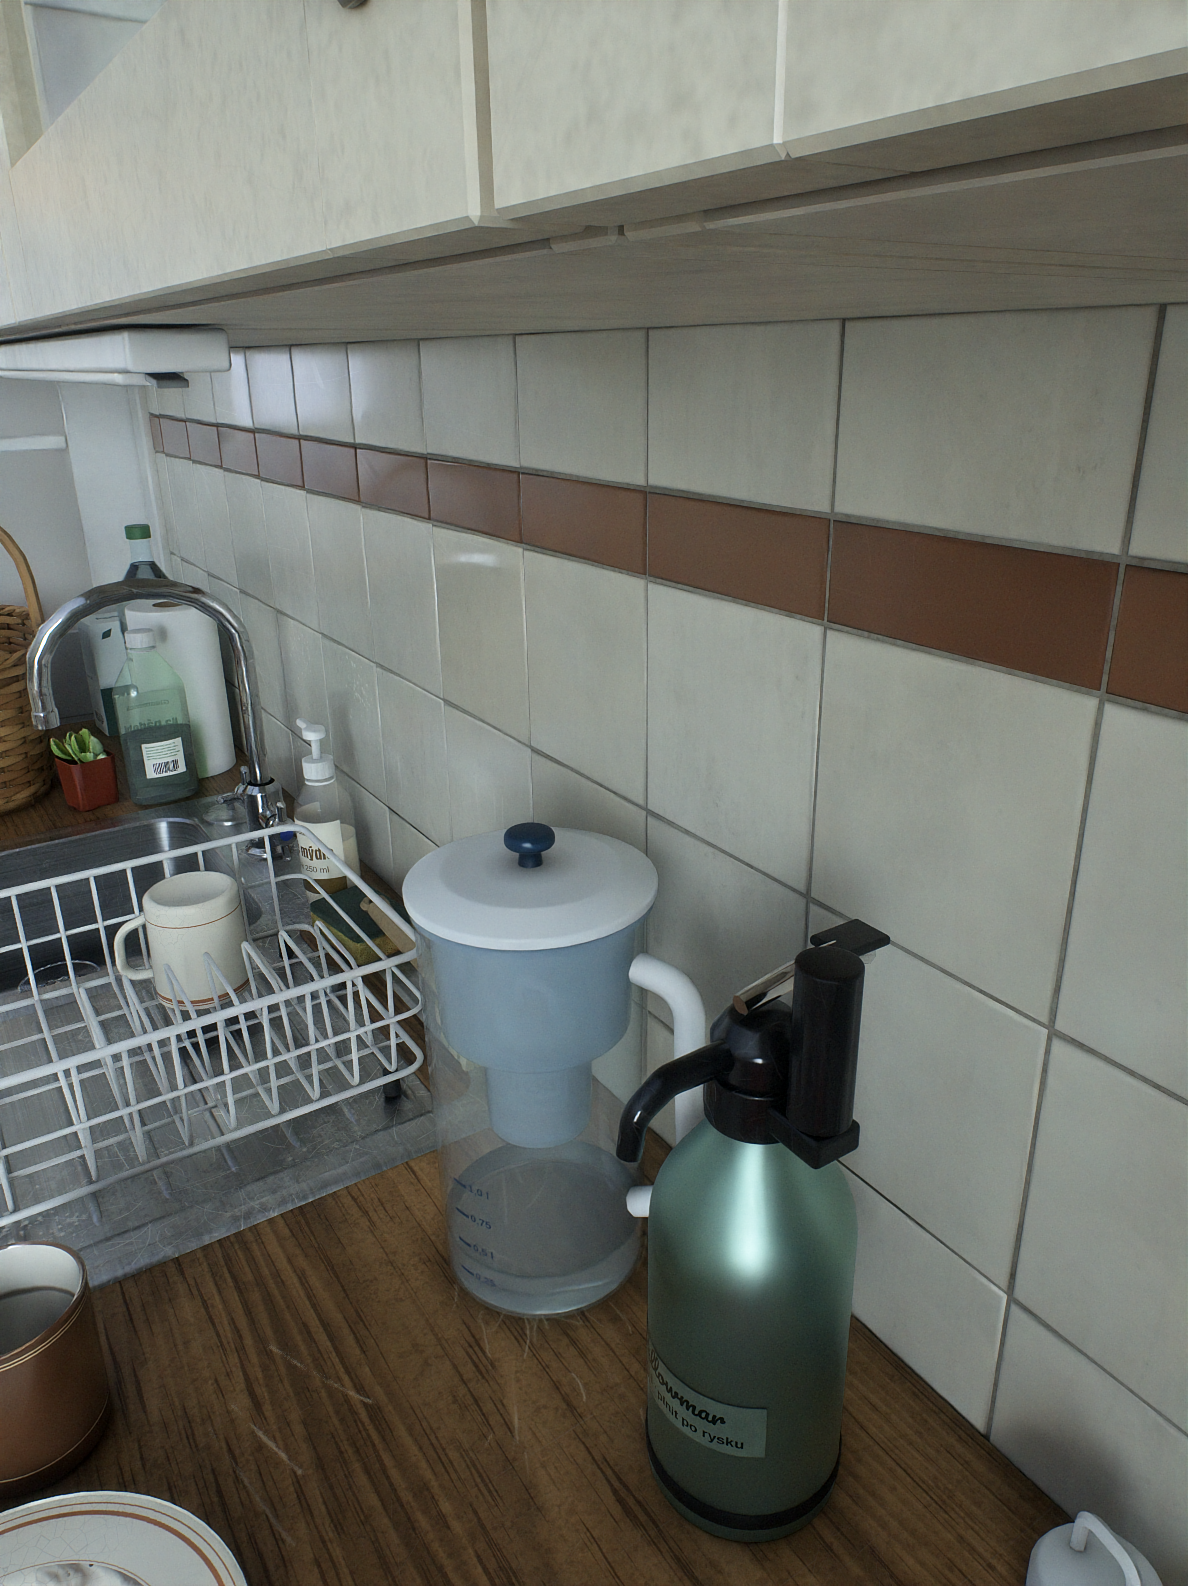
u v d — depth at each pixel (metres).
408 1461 0.561
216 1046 0.908
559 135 0.125
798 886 0.608
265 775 1.218
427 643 0.964
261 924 1.091
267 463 1.231
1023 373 0.429
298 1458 0.563
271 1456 0.564
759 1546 0.519
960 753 0.494
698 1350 0.486
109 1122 0.821
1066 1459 0.528
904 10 0.085
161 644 1.411
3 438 1.661
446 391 0.836
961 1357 0.576
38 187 0.387
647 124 0.112
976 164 0.105
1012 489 0.444
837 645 0.544
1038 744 0.458
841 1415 0.531
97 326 0.481
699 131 0.106
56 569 1.758
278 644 1.340
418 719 1.017
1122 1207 0.471
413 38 0.148
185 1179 0.762
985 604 0.466
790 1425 0.494
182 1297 0.661
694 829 0.680
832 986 0.414
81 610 1.066
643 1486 0.547
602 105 0.117
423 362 0.858
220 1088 0.857
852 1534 0.524
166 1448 0.569
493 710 0.881
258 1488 0.548
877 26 0.087
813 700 0.567
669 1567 0.511
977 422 0.451
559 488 0.730
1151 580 0.403
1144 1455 0.489
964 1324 0.569
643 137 0.113
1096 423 0.408
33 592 1.441
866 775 0.546
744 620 0.600
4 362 0.770
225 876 0.940
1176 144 0.090
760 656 0.595
